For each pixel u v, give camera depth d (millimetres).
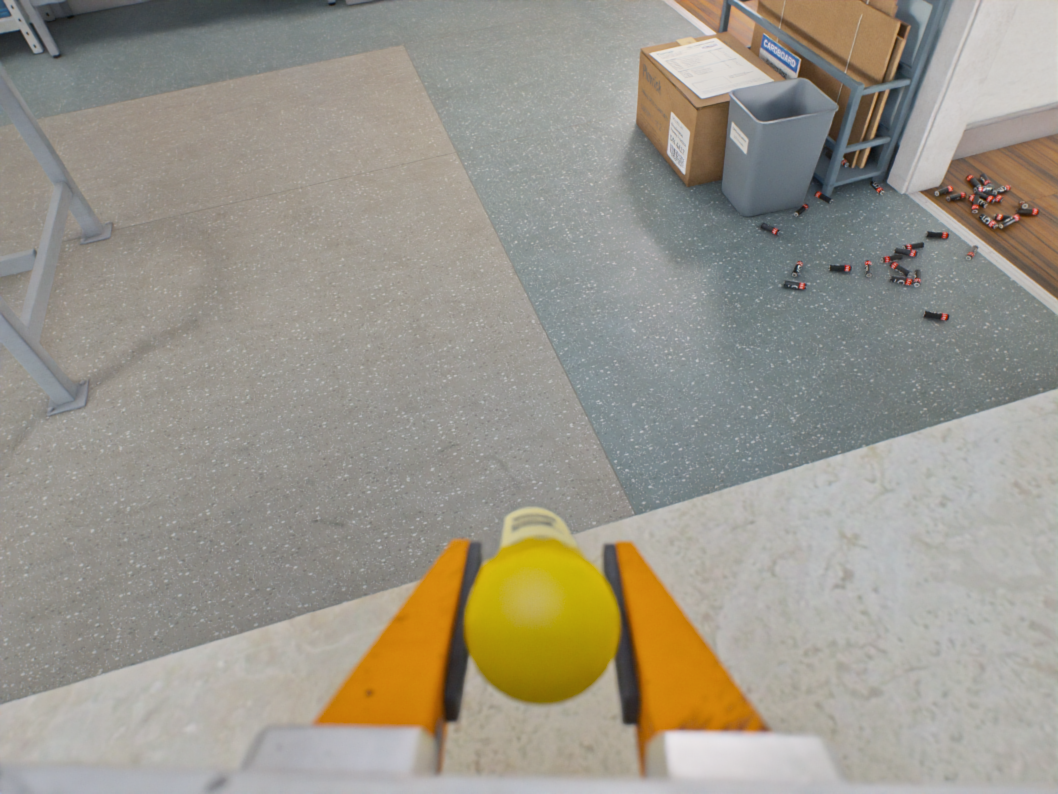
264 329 1635
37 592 1220
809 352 1472
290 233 1884
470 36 2662
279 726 69
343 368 1533
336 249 1823
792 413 1369
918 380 1402
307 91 2445
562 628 81
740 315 1560
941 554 245
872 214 1770
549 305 1624
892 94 1768
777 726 212
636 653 84
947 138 1715
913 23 1646
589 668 80
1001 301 1534
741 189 1755
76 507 1335
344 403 1465
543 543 88
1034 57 1746
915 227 1724
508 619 81
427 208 1919
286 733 68
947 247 1666
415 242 1820
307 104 2379
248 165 2137
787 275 1638
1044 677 216
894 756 205
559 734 215
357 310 1658
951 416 1338
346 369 1531
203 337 1631
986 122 1840
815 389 1405
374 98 2375
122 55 2771
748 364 1461
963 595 235
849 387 1402
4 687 1112
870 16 1633
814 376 1428
